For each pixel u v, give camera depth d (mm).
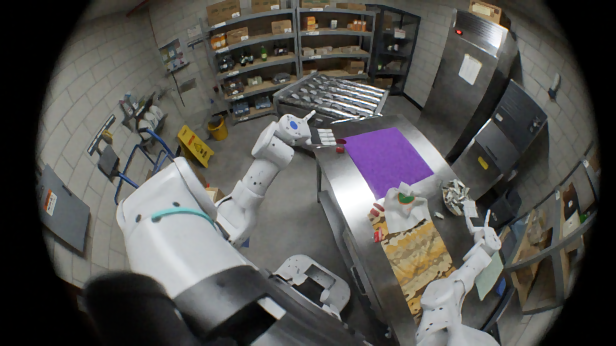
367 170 799
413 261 522
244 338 118
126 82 819
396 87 3117
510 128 844
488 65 782
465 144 1785
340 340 62
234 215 403
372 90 1732
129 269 577
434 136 1897
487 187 1162
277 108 1558
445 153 1776
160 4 691
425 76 2357
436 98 1654
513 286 280
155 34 1022
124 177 451
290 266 969
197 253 78
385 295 454
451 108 1481
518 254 388
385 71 2641
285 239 1438
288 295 97
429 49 1975
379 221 640
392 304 427
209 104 2433
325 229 1500
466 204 525
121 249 584
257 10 1343
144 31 827
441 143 1805
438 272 473
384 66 2574
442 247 538
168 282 51
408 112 2739
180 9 973
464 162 1453
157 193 105
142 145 1209
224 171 1923
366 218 652
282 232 1479
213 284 63
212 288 60
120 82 714
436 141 1884
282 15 1733
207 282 62
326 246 1399
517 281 281
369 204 691
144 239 62
